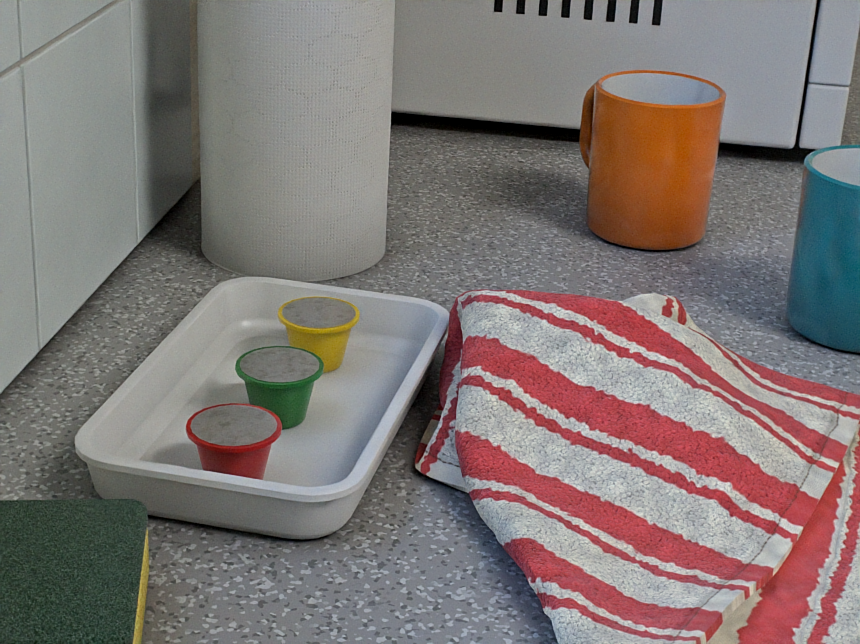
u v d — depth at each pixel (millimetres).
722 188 1079
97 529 592
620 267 939
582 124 1025
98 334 821
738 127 1122
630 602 603
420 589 621
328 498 629
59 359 793
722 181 1092
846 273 822
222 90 864
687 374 705
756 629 599
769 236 998
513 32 1122
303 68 845
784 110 1112
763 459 675
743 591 604
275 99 852
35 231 767
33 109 748
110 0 835
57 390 762
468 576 631
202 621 595
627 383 699
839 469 697
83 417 738
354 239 901
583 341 717
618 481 667
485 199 1037
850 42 1085
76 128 806
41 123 759
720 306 892
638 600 605
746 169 1119
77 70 799
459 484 688
